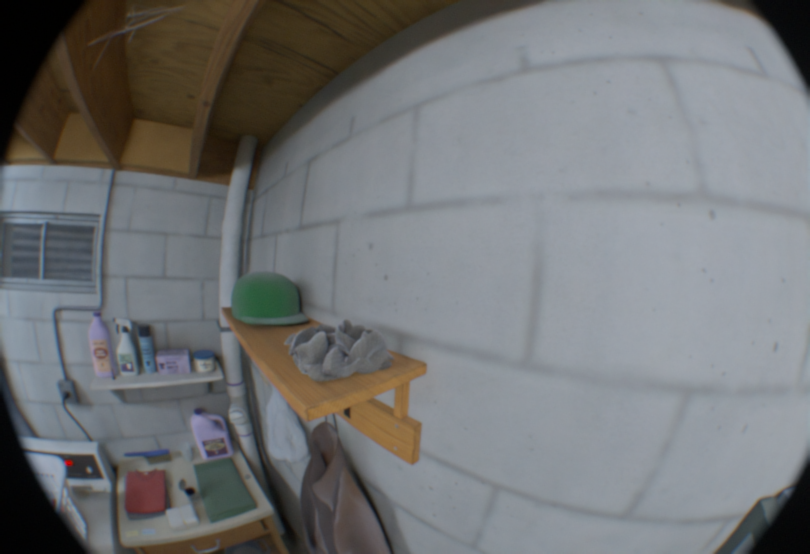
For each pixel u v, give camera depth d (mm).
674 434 140
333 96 591
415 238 378
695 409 130
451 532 306
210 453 747
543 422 246
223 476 671
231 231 902
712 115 108
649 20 120
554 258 252
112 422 418
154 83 355
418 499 357
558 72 231
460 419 317
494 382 291
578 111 224
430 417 350
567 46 215
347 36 438
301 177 662
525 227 274
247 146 900
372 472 439
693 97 120
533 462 245
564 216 245
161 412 668
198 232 874
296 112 778
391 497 402
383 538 346
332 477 374
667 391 158
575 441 217
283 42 418
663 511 111
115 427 424
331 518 418
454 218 336
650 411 167
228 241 901
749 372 87
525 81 263
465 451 308
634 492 151
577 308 234
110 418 414
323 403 216
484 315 305
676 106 140
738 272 111
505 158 288
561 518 201
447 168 344
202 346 900
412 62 398
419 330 369
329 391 240
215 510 469
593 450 201
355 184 482
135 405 557
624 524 141
